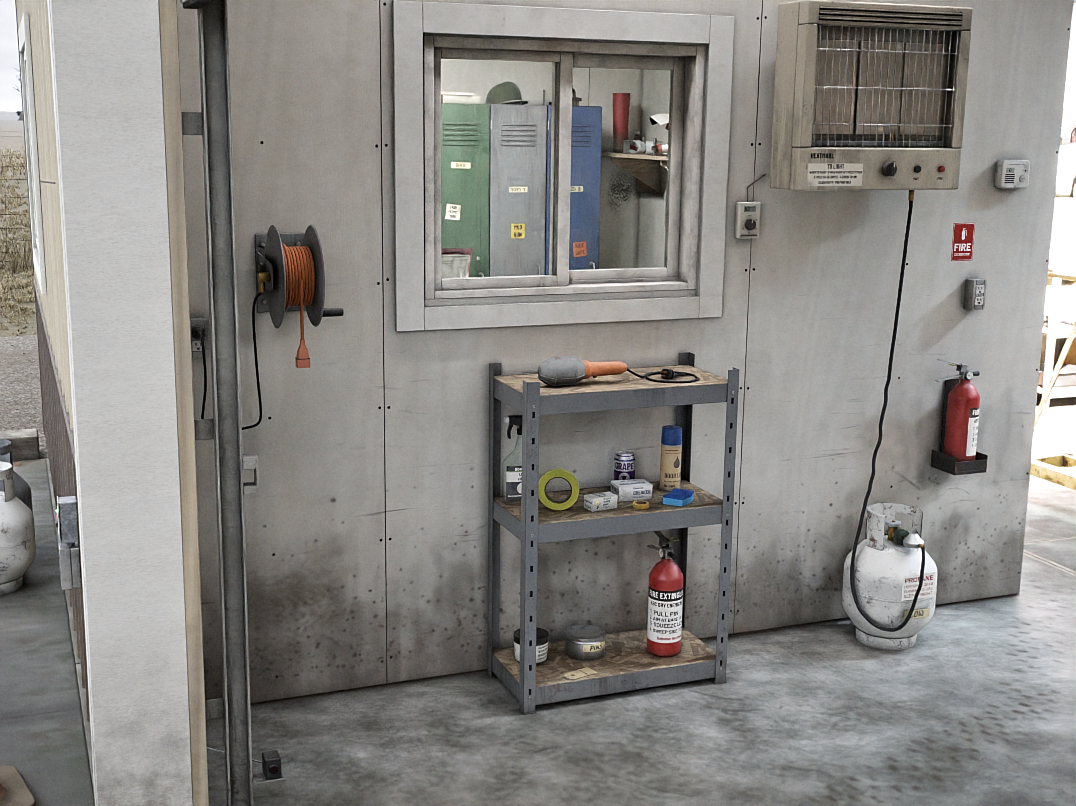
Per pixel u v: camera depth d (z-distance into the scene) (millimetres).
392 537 4047
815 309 4446
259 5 3607
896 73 4177
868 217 4453
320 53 3691
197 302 3699
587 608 4346
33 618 4663
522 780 3562
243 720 3303
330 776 3570
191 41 3561
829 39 4076
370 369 3919
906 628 4432
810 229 4379
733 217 4265
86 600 3025
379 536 4031
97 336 2922
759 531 4536
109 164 2862
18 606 4775
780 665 4343
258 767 3615
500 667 4132
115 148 2861
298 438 3879
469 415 4063
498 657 4171
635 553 4373
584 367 3917
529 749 3737
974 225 4617
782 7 4099
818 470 4577
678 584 4148
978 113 4534
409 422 3996
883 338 4570
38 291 5900
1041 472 6294
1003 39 4513
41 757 3657
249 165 3679
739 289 4325
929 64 4215
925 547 4814
